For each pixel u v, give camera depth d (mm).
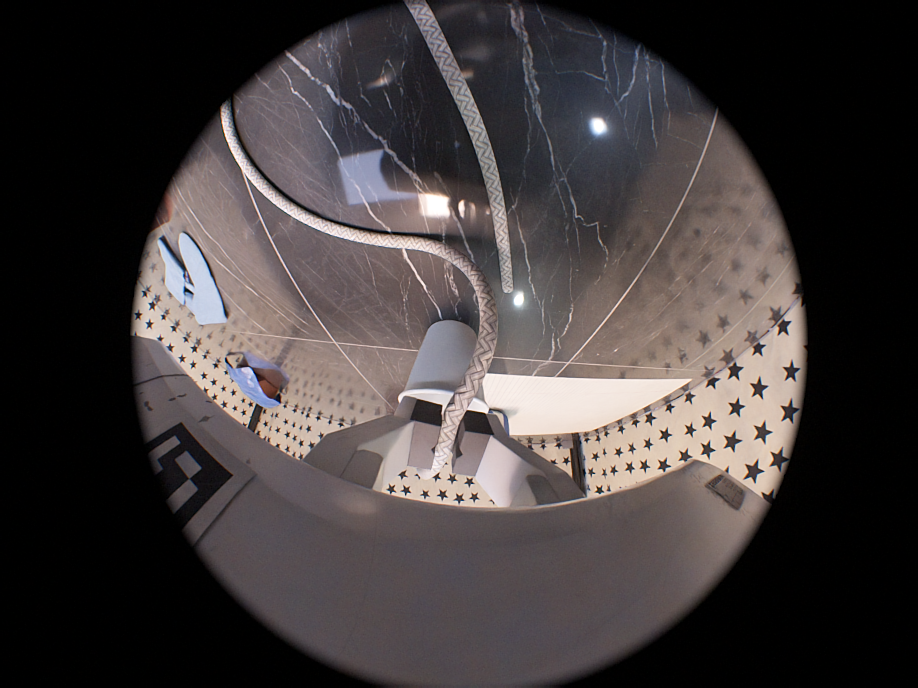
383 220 76
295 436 661
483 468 50
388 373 218
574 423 415
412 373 113
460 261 74
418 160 54
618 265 84
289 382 333
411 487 627
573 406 293
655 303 99
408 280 107
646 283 88
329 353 190
